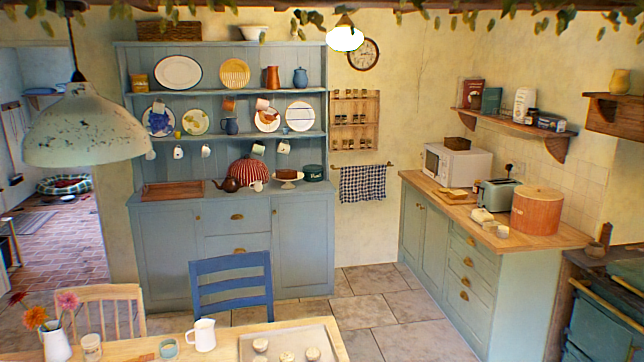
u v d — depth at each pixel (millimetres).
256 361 1628
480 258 2541
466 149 3290
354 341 2935
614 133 2213
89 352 1651
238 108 3304
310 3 1055
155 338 1803
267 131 3343
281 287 3360
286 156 3492
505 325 2470
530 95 2696
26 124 5900
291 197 3138
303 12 962
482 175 3235
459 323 2854
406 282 3679
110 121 1009
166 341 1723
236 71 3203
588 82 2384
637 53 2076
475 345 2661
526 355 2575
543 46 2720
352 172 3573
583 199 2459
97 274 3820
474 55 3531
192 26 2846
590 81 2369
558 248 2371
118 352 1720
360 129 3554
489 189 2723
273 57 3238
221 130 3331
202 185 3080
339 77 3396
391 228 3903
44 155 948
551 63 2660
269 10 3150
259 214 3132
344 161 3620
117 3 935
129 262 3536
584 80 2411
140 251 3048
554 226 2422
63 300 1591
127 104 3018
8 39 2896
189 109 3238
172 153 3314
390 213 3854
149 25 2786
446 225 2957
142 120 3166
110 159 988
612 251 2351
